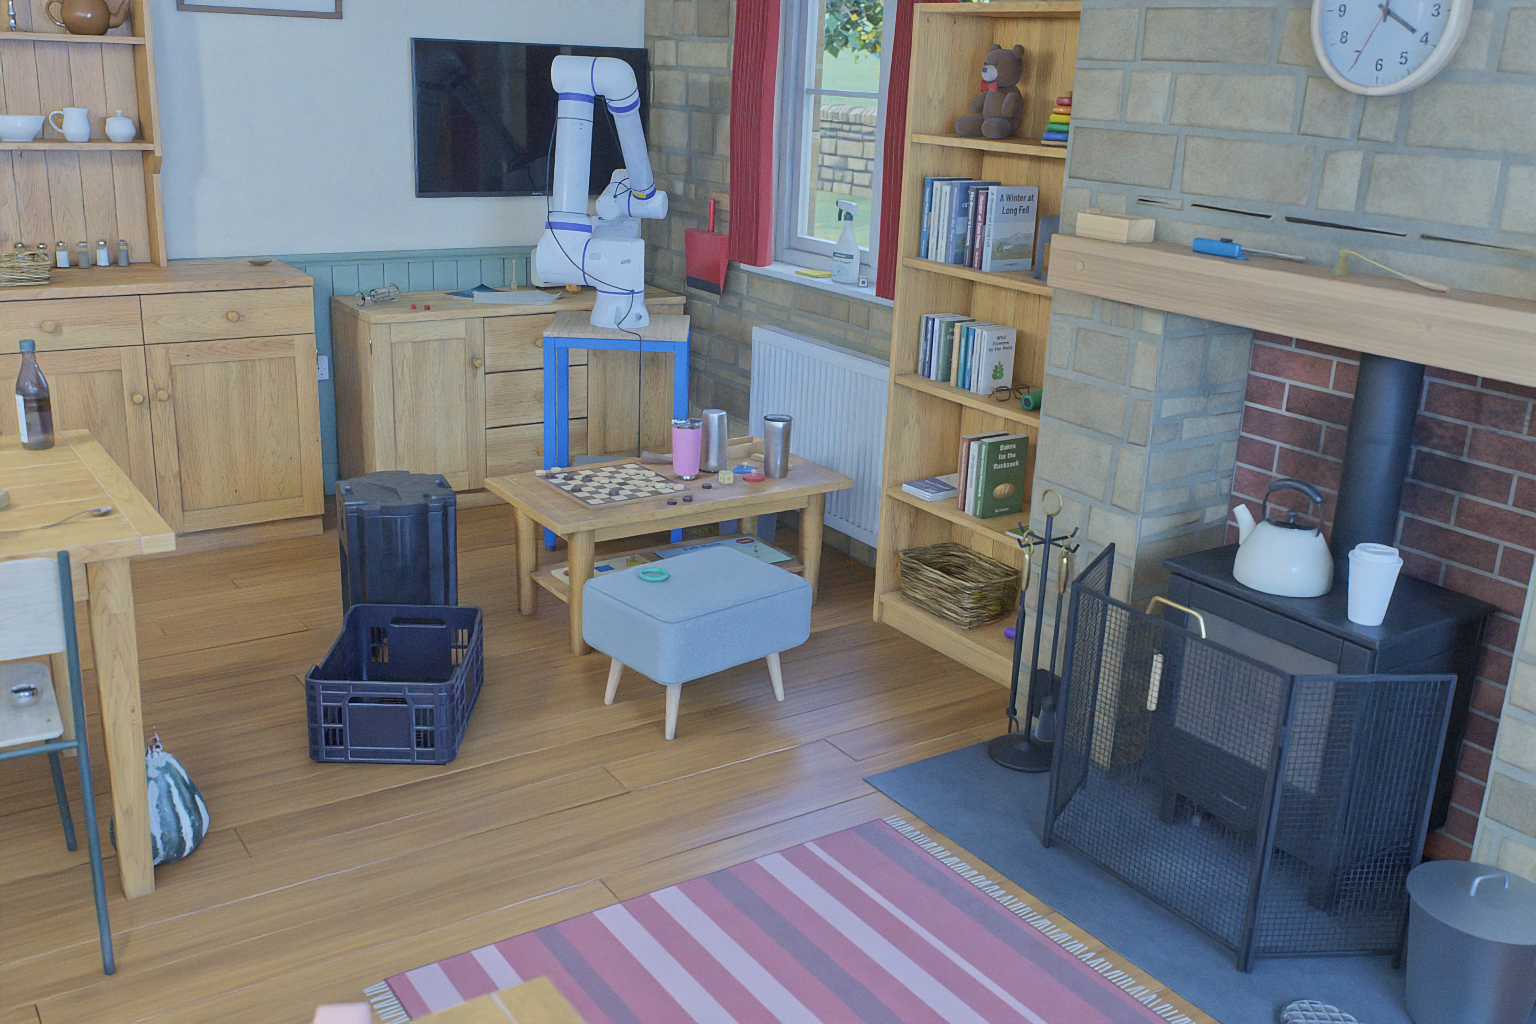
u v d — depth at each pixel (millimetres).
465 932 2771
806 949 2755
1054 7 3478
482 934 2768
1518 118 2490
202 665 3897
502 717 3668
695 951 2734
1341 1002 2668
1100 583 3200
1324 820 2869
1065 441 3493
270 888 2885
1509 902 2522
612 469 4339
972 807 3314
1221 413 3396
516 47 5292
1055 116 3598
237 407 4670
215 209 4918
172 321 4477
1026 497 4181
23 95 4469
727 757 3510
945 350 4078
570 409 5416
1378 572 2740
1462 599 2951
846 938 2796
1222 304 2867
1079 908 2931
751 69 4892
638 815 3228
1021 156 4013
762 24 4824
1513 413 2896
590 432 5492
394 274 5328
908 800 3332
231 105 4857
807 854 3086
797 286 5018
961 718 3777
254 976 2612
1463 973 2500
